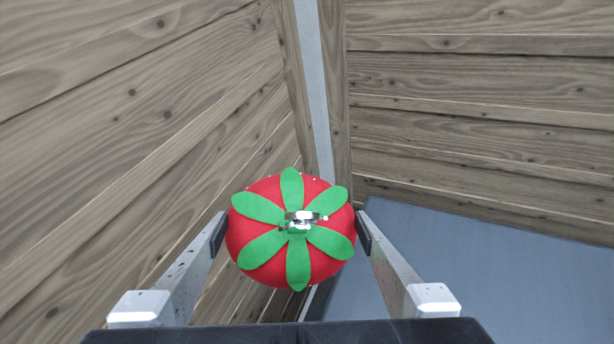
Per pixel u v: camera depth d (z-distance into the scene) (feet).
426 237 1.465
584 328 1.087
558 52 1.210
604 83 1.229
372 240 0.457
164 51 0.868
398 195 2.196
